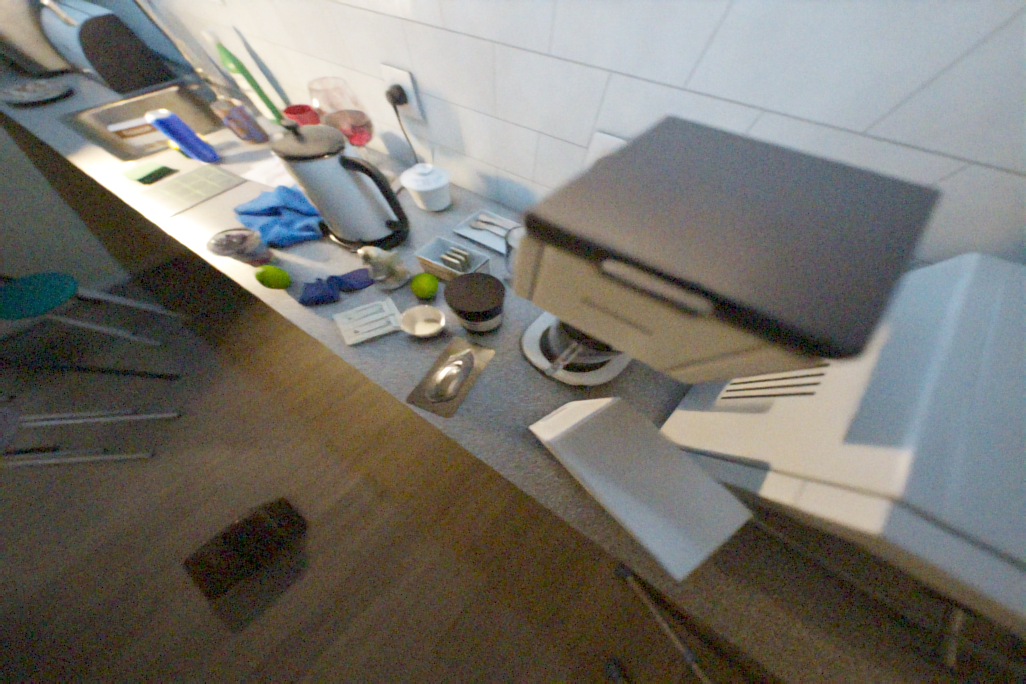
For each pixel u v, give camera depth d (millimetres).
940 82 213
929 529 140
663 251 128
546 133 430
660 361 197
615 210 141
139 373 1210
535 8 310
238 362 1389
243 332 1470
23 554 1029
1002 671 260
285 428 1240
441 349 469
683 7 251
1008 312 200
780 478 201
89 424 1248
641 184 151
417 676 882
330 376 1354
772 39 239
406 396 431
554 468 383
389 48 457
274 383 1338
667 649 910
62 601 967
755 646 301
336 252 573
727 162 160
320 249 577
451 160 609
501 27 343
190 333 1467
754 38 244
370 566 1012
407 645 915
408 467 1165
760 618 312
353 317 485
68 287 1077
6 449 815
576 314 208
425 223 614
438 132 558
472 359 453
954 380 175
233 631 931
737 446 257
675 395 431
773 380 290
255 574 1001
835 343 106
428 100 504
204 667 892
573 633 928
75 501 1108
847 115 252
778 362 130
